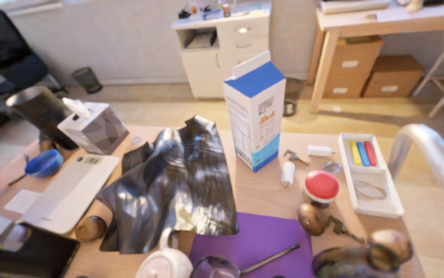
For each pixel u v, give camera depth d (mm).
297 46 1841
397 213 336
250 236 371
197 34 1922
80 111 498
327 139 500
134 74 2554
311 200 372
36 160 581
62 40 2397
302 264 328
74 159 584
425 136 264
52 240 368
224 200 429
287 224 375
